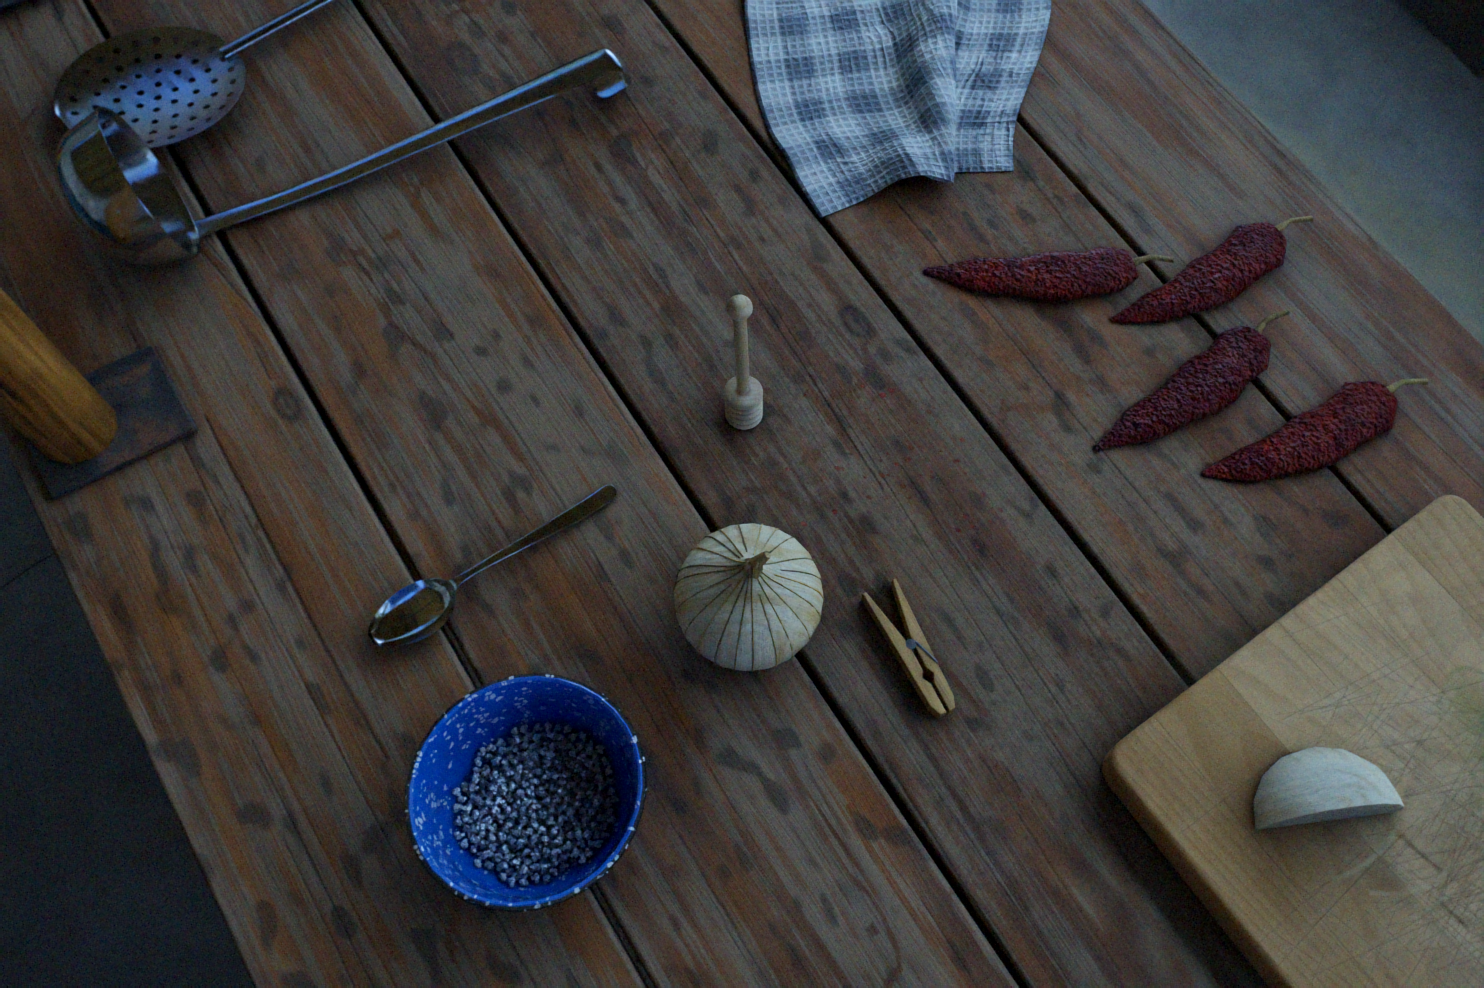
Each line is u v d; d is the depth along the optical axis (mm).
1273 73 1994
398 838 586
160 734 599
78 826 1392
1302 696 622
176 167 739
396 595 626
